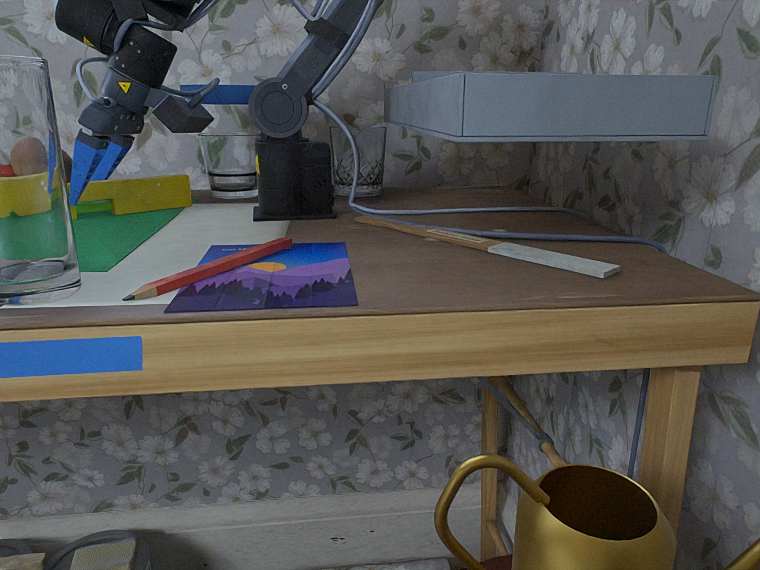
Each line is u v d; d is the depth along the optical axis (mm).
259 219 636
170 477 1065
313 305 374
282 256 493
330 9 595
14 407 986
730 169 501
